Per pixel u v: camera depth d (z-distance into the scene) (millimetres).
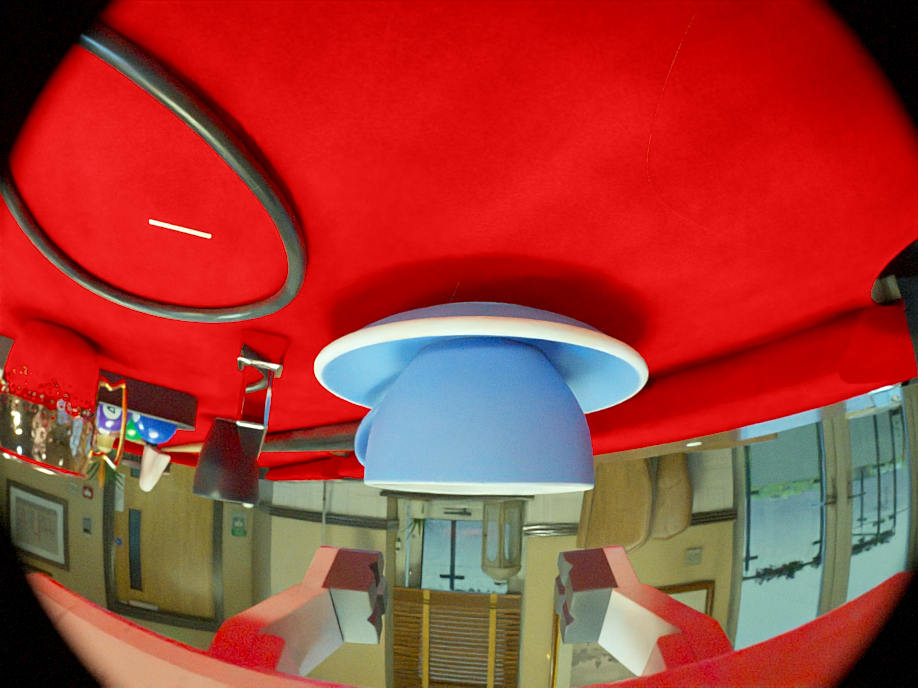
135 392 321
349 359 198
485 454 151
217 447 445
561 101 83
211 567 2920
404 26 66
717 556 1890
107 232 119
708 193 106
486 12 63
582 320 190
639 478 1429
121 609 2218
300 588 78
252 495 455
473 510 2499
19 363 169
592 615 81
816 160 83
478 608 2093
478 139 96
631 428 252
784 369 182
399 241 137
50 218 103
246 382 203
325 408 376
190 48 62
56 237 115
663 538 1810
